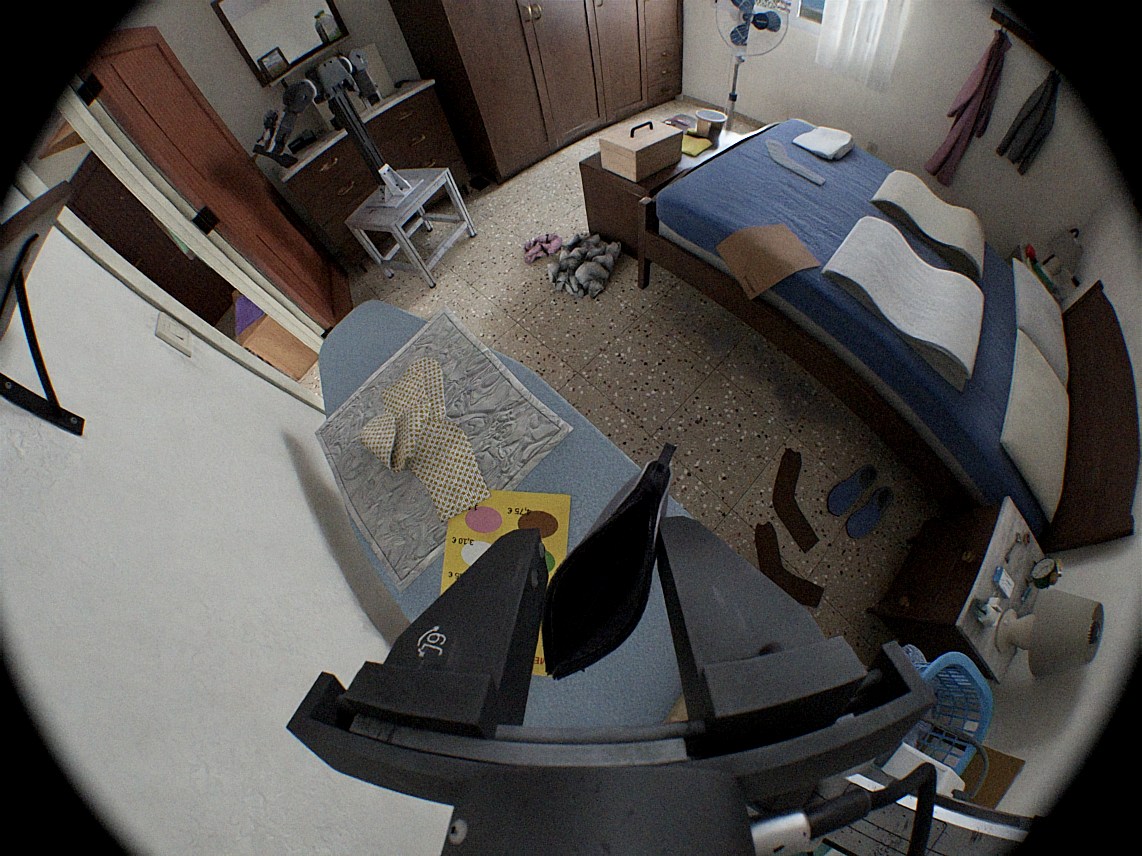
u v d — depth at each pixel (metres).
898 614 0.737
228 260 0.859
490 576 0.110
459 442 0.443
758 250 0.931
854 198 0.979
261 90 0.865
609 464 0.412
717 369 1.374
